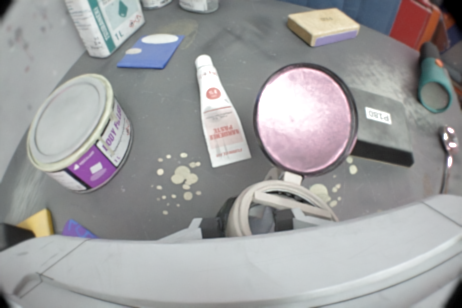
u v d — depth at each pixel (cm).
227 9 38.2
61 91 22.4
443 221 5.2
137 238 20.9
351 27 31.3
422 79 24.1
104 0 26.8
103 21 29.0
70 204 22.7
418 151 23.3
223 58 31.3
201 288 5.3
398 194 21.1
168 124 26.7
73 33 31.8
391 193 21.3
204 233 11.7
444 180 21.0
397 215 7.0
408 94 27.6
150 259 7.0
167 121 26.9
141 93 29.3
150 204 22.5
